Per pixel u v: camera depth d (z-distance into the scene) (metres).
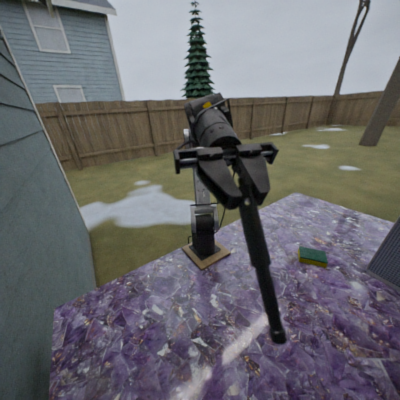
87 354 0.401
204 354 0.388
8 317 0.428
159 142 6.240
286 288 0.517
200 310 0.474
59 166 1.844
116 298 0.520
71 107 4.653
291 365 0.364
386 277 0.506
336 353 0.377
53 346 0.419
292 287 0.519
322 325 0.426
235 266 0.600
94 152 5.273
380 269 0.513
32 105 1.577
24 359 0.420
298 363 0.366
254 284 0.535
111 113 5.169
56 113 4.513
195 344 0.406
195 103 0.313
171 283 0.555
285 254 0.635
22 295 0.507
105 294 0.534
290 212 0.881
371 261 0.527
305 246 0.665
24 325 0.466
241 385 0.342
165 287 0.543
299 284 0.526
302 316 0.446
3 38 1.363
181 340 0.415
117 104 5.165
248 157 0.238
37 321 0.520
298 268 0.577
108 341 0.422
